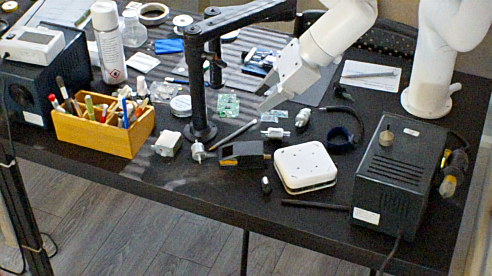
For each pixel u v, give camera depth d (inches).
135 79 69.98
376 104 66.30
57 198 97.72
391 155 52.46
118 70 68.28
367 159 52.18
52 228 93.54
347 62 71.46
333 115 65.20
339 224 55.16
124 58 68.67
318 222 55.37
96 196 97.91
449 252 52.75
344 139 62.67
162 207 96.14
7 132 64.28
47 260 77.92
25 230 73.65
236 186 58.53
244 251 76.49
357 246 53.45
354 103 66.47
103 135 60.54
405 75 69.67
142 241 91.64
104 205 96.59
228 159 59.24
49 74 61.86
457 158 53.44
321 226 55.05
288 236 56.10
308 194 57.68
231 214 57.05
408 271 52.98
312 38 49.18
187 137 62.89
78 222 94.29
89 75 68.58
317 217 55.77
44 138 63.54
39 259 76.74
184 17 76.18
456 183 50.94
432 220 55.23
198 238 91.88
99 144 61.58
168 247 90.81
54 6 81.11
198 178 59.33
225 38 74.28
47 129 64.36
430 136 53.97
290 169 57.85
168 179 59.30
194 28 55.90
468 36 55.72
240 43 74.26
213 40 61.90
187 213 95.23
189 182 58.99
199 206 58.30
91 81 69.90
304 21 75.33
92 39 75.62
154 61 71.84
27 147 62.99
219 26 56.58
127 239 91.93
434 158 52.11
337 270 87.48
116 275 87.51
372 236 54.15
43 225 93.96
